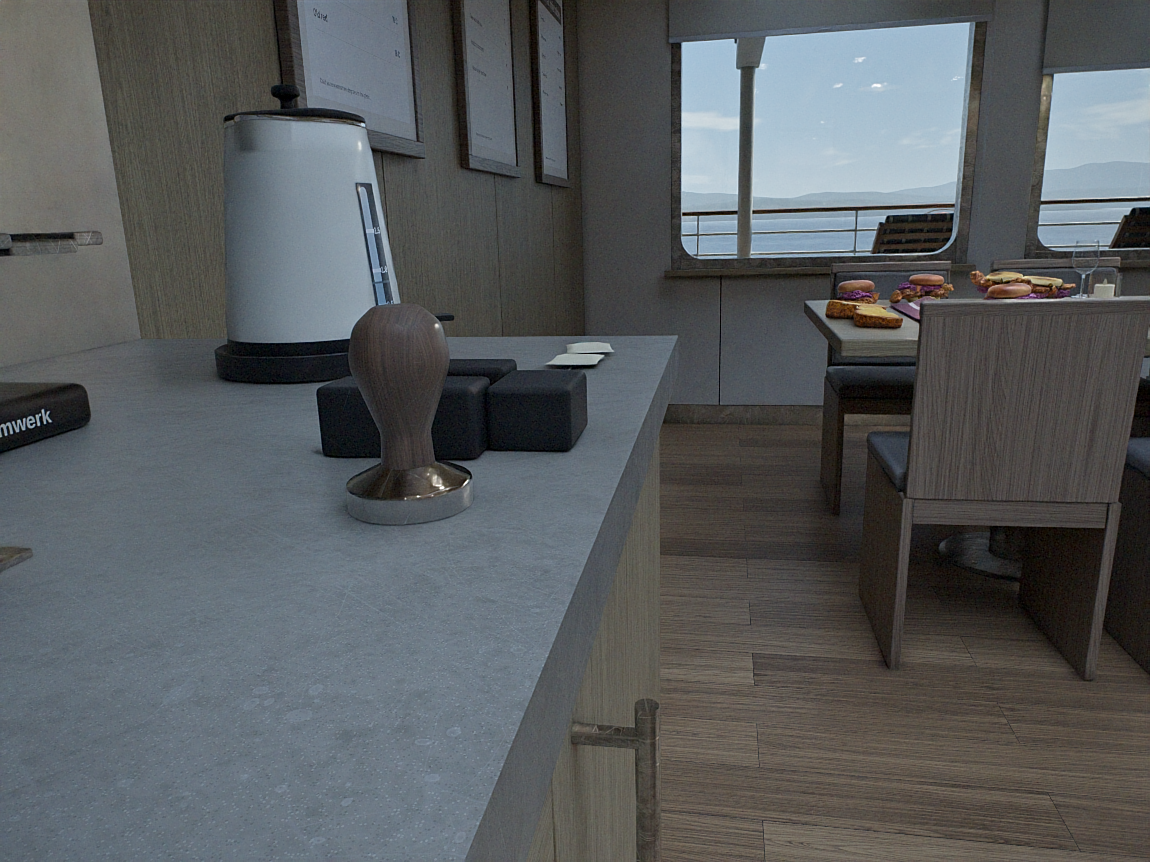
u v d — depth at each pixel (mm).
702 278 4183
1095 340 1670
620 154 4106
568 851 394
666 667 1996
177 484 419
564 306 3789
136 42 1024
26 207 853
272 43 1329
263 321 690
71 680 236
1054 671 1926
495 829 187
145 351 912
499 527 345
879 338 2008
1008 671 1932
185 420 564
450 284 2210
